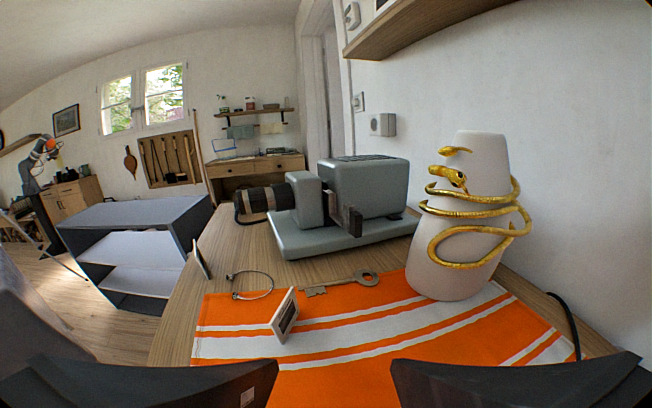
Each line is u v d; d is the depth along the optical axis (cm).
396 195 33.6
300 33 128.7
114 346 52.9
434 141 37.6
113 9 50.9
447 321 16.1
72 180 143.6
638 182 6.6
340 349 14.5
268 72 177.6
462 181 13.9
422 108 38.1
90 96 136.4
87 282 95.5
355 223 23.4
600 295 9.2
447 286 17.5
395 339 15.1
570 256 14.6
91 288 90.7
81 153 160.1
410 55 34.9
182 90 166.6
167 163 189.9
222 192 210.8
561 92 12.3
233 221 43.3
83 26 50.9
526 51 13.4
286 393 9.7
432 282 18.4
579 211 13.9
